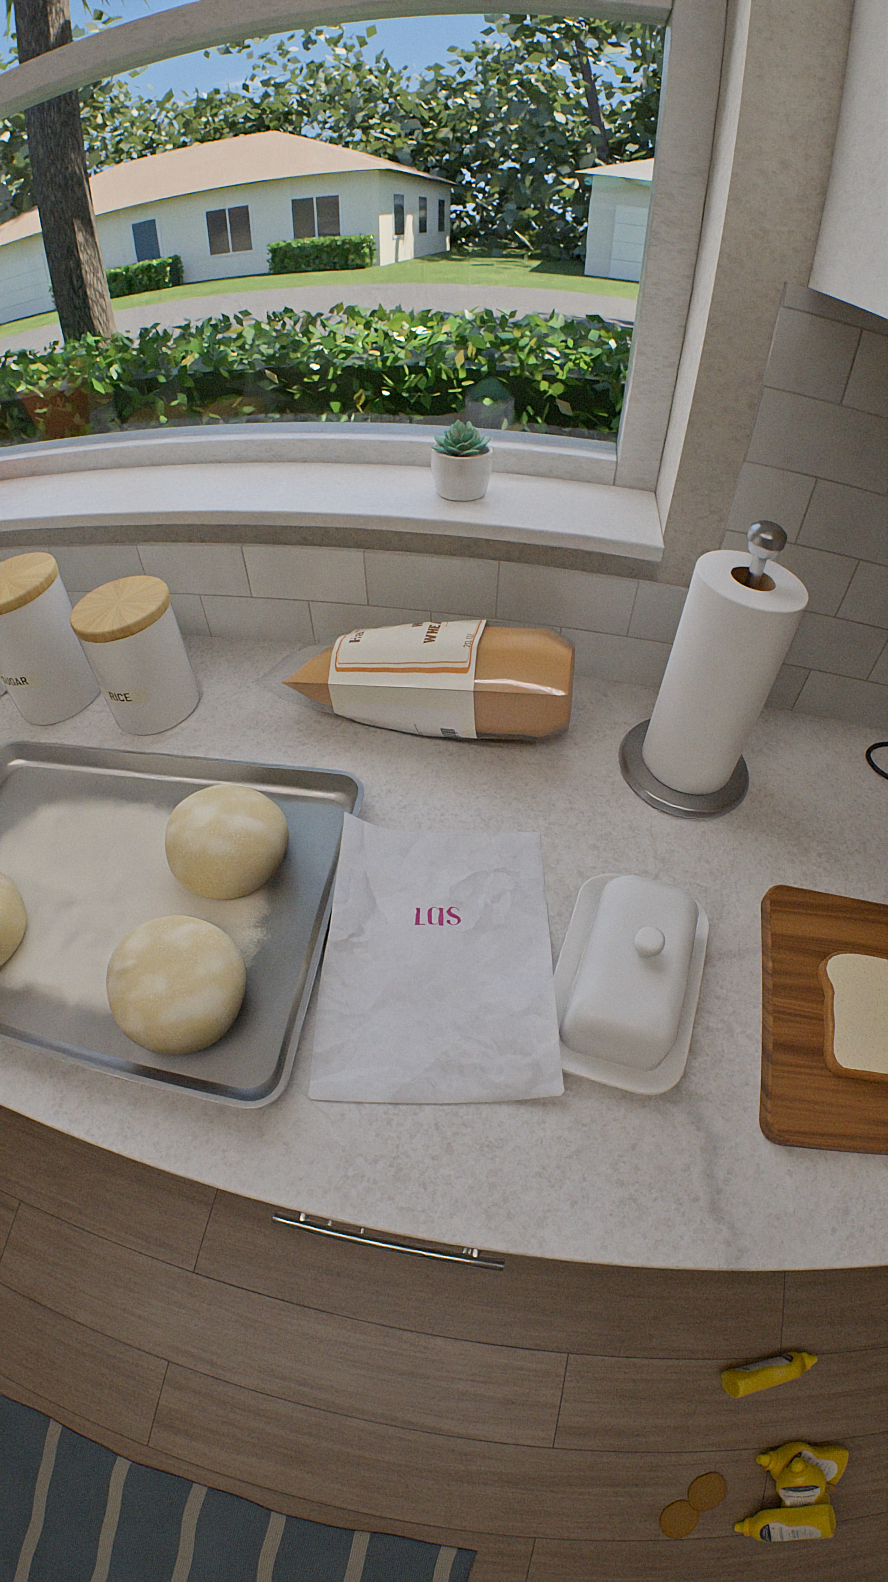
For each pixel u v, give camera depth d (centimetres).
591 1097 44.9
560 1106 44.5
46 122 185.2
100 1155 115.8
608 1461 80.1
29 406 248.2
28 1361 83.9
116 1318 93.8
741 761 66.1
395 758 66.9
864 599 60.1
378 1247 45.8
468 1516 73.2
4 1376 80.3
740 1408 84.9
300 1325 97.5
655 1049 42.6
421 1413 87.3
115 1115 42.2
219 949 46.7
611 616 69.1
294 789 63.4
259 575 72.3
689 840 60.7
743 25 24.1
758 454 51.6
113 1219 107.2
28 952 50.4
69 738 68.4
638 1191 40.2
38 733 69.0
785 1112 41.8
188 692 69.3
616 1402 88.1
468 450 59.9
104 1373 85.7
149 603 60.1
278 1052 46.5
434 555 67.7
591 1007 43.7
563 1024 46.5
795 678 70.0
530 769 66.2
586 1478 78.0
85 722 70.2
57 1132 117.8
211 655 78.3
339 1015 48.7
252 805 54.8
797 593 47.7
